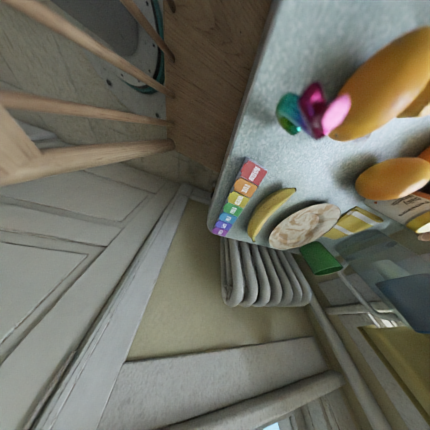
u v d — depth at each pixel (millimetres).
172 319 326
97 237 397
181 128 338
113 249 391
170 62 251
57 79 505
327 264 292
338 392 349
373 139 149
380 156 165
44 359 209
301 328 473
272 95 117
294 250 396
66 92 536
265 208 202
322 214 241
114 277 340
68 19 384
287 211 247
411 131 143
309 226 284
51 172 118
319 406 323
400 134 145
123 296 303
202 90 283
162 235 488
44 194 426
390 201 190
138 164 795
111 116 166
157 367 247
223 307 405
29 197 396
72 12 242
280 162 168
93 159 152
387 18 87
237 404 256
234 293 302
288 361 356
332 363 417
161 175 860
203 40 232
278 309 491
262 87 113
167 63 252
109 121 620
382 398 304
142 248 432
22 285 261
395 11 84
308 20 87
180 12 209
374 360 323
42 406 177
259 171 154
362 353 347
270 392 292
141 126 640
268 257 436
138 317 288
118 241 417
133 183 682
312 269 326
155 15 354
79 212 437
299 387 306
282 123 116
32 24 408
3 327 216
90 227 409
